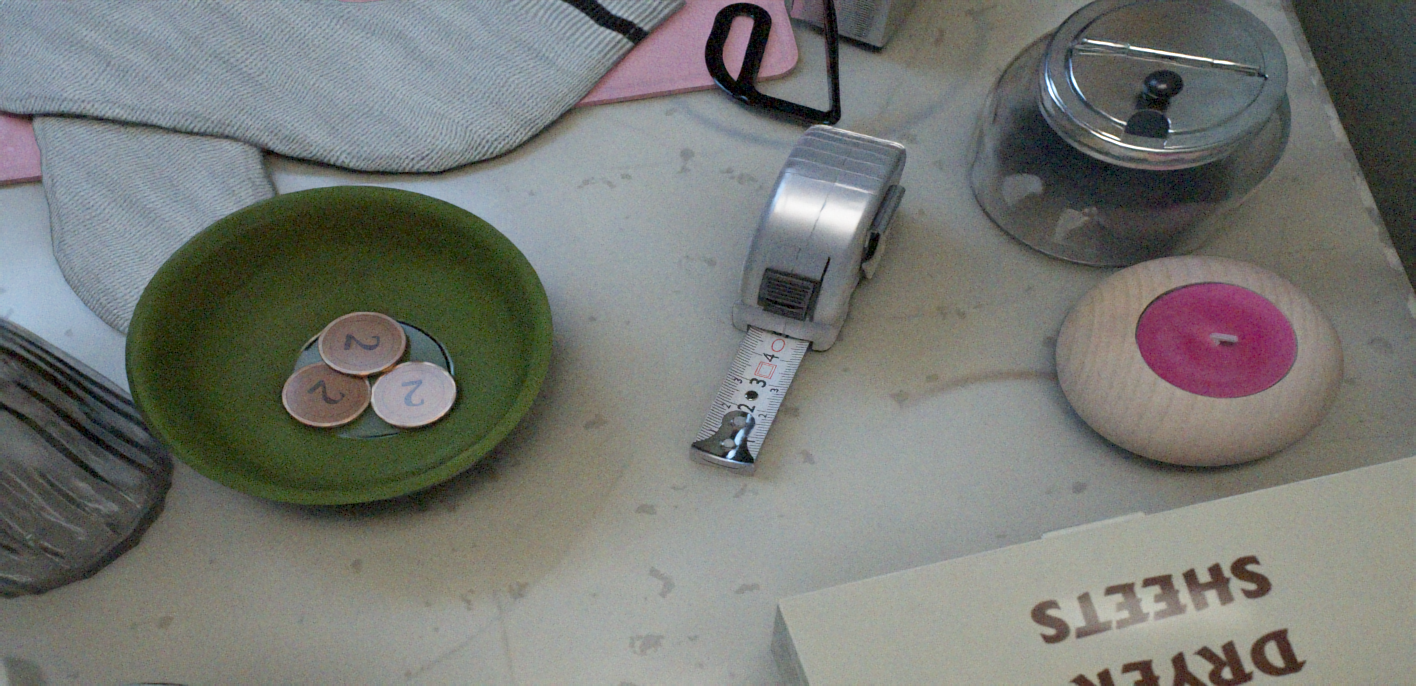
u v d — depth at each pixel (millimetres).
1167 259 484
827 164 465
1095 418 475
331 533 498
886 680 379
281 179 542
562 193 537
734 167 538
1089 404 474
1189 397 460
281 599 491
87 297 523
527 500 499
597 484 500
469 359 505
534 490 500
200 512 502
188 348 491
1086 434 501
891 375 510
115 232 527
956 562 388
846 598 386
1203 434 462
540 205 535
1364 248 520
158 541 499
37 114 542
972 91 545
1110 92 453
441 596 489
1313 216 524
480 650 483
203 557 496
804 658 381
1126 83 454
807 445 502
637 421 507
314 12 549
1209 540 388
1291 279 517
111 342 523
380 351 506
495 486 501
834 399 508
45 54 538
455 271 505
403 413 499
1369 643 378
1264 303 469
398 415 498
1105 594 384
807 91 547
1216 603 383
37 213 540
